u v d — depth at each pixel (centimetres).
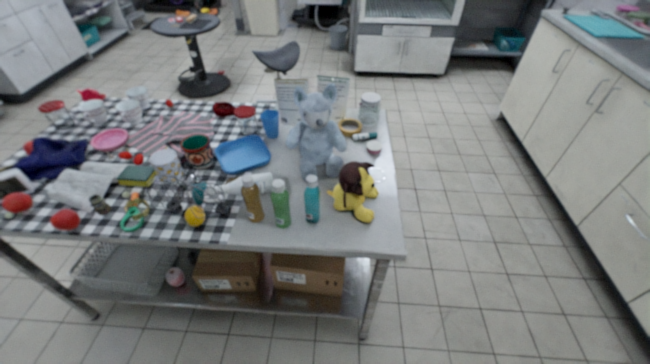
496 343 139.6
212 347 137.5
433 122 269.5
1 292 155.1
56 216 81.7
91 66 345.9
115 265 139.6
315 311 125.8
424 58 312.2
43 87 306.4
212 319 146.3
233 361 133.5
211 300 128.8
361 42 305.0
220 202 89.7
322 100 91.4
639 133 140.4
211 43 398.3
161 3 485.3
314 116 91.4
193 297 129.6
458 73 340.3
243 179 78.3
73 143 107.9
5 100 286.7
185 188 98.7
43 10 295.6
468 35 356.6
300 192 97.9
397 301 153.3
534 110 217.5
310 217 87.0
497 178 218.5
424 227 186.6
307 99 91.4
